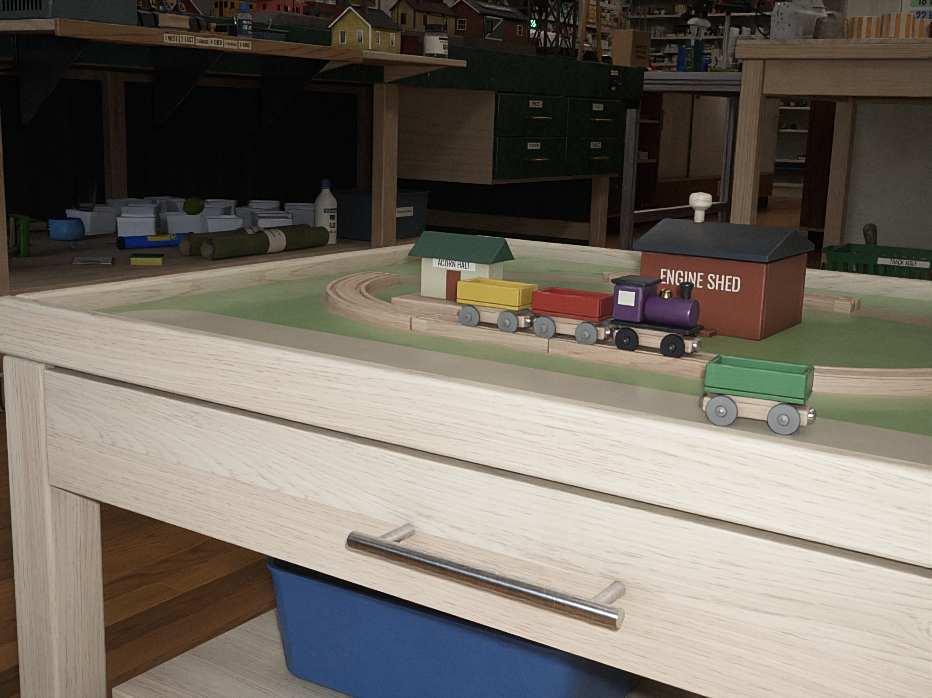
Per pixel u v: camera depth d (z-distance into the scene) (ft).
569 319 3.104
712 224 3.594
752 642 2.122
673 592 2.199
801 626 2.063
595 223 15.184
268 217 11.561
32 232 11.641
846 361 3.128
